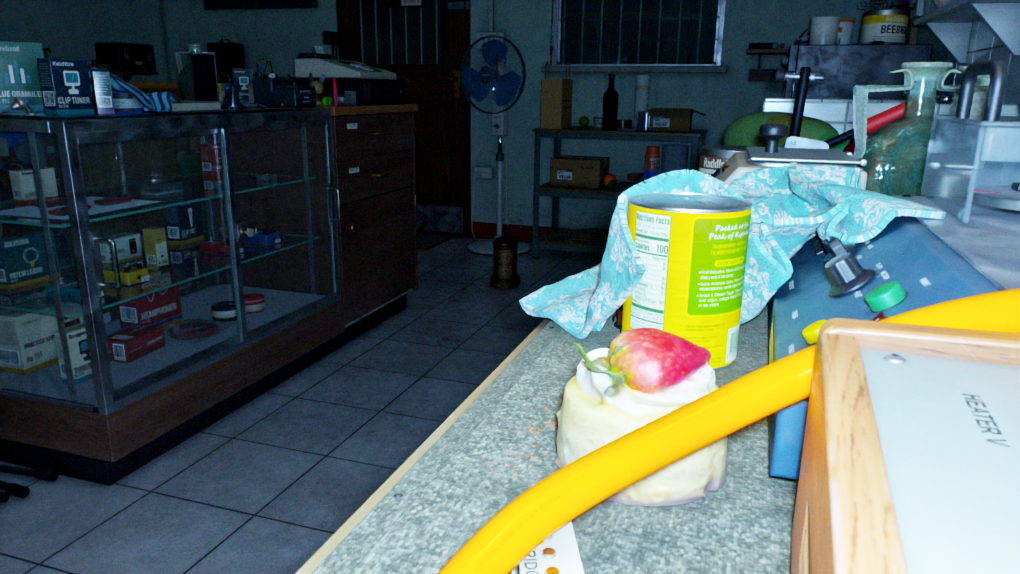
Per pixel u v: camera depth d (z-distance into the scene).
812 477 0.201
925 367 0.224
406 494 0.316
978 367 0.225
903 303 0.330
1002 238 0.394
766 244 0.472
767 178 0.593
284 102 2.408
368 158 2.786
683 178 0.498
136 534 1.638
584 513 0.303
